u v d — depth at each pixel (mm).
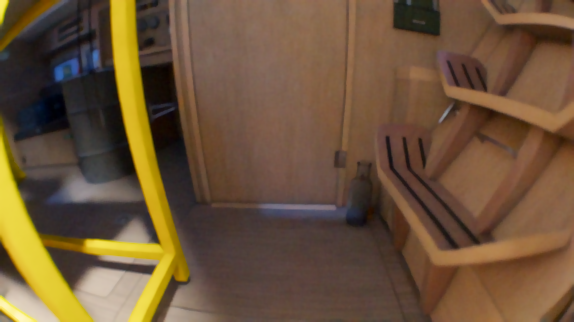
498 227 379
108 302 576
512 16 371
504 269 325
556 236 199
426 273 477
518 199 350
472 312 368
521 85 429
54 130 1559
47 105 1582
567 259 206
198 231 914
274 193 1057
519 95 431
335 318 571
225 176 1032
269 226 945
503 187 366
